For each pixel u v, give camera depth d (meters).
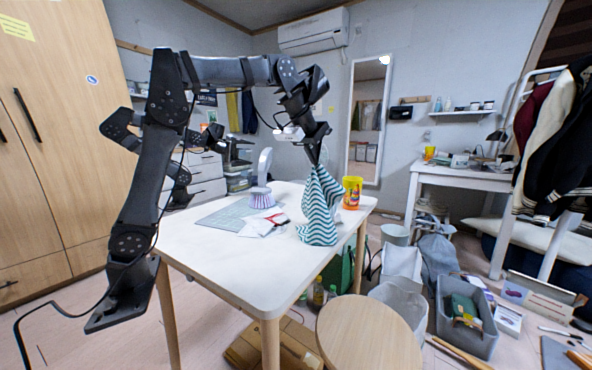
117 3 1.946
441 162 1.690
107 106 1.501
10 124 1.241
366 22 2.300
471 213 2.186
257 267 0.524
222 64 0.424
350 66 2.480
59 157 1.372
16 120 1.251
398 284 1.145
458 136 2.098
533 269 1.519
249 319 1.225
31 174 1.308
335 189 0.629
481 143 2.024
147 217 0.421
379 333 0.659
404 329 0.674
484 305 1.206
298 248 0.604
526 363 1.073
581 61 1.125
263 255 0.571
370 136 2.417
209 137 0.976
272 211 0.834
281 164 3.369
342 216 0.816
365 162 2.515
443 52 2.025
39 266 1.395
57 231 1.418
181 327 1.188
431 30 2.038
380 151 2.405
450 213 2.280
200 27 2.507
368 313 0.725
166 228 0.721
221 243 0.629
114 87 1.517
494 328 1.057
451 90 2.051
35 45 1.272
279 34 2.646
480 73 1.930
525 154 1.247
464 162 1.527
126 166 1.628
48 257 1.413
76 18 1.368
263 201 0.962
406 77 2.213
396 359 0.593
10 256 1.314
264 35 3.003
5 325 1.292
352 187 0.838
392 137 2.409
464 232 2.225
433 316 1.263
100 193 1.537
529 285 1.363
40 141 1.284
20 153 1.273
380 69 2.214
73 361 1.074
